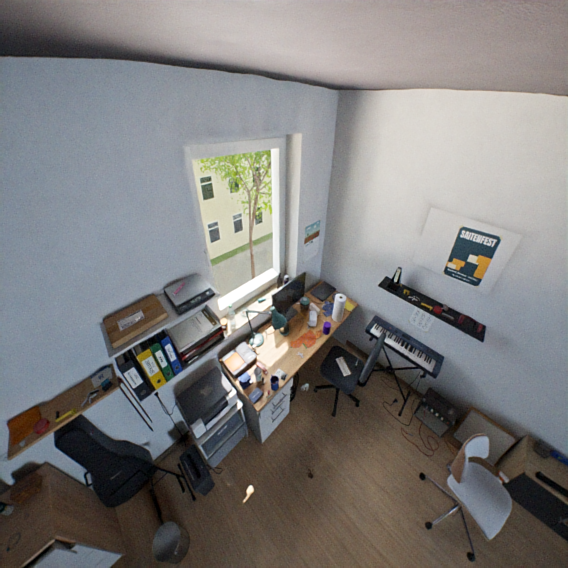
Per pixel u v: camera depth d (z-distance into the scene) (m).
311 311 2.476
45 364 1.064
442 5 0.423
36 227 0.867
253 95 1.392
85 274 1.074
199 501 1.797
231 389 1.802
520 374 1.697
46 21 0.466
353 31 0.613
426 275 2.022
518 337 1.627
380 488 1.889
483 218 1.547
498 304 1.661
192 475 1.690
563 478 1.503
